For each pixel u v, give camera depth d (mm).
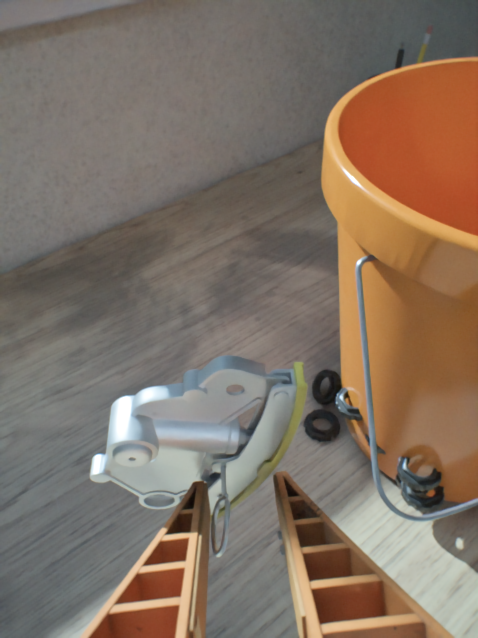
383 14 891
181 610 126
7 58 581
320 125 940
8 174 648
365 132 405
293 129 904
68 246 726
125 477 198
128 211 785
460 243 255
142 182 773
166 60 696
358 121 391
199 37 707
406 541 433
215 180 857
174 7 665
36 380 561
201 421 173
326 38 843
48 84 621
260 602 403
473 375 322
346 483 470
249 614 398
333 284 657
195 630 123
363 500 458
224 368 152
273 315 621
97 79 653
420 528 440
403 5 909
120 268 690
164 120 741
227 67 758
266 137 875
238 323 613
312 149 902
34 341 601
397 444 423
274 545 433
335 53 871
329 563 145
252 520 448
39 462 492
